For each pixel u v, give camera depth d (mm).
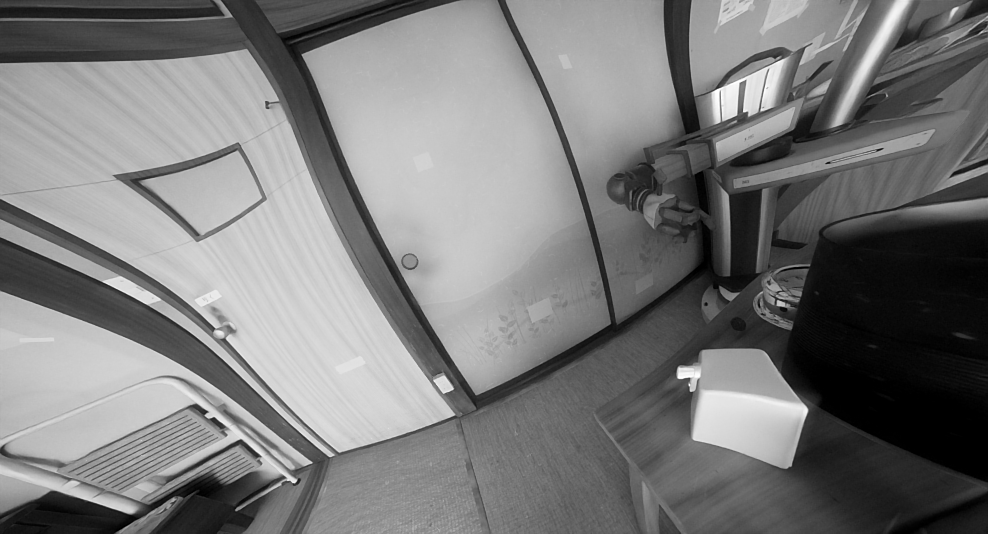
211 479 974
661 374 338
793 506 181
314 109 747
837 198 1079
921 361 160
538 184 1092
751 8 1032
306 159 795
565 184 1119
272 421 1034
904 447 190
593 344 1387
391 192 966
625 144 1094
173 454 918
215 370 897
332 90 786
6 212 661
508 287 1190
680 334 1145
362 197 944
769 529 175
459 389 1219
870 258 154
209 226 772
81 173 667
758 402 170
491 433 1118
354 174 911
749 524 178
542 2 820
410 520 790
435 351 1130
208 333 848
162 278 772
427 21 784
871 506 178
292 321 954
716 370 204
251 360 942
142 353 827
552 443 959
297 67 689
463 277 1129
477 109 949
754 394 171
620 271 1277
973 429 165
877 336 166
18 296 714
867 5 1189
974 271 135
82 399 837
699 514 187
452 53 853
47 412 829
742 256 1002
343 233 909
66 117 637
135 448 886
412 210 1005
